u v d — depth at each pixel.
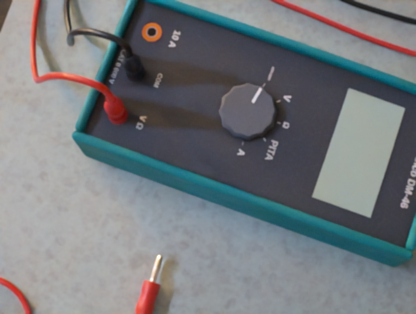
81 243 0.460
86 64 0.483
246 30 0.439
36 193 0.466
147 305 0.442
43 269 0.457
